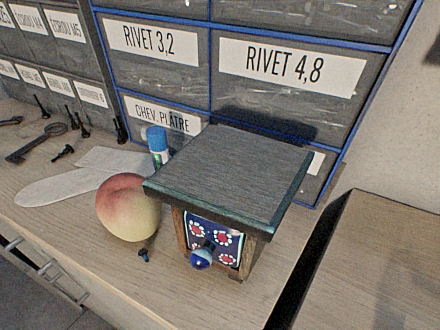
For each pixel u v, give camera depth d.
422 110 0.313
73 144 0.448
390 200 0.408
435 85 0.291
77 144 0.448
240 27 0.233
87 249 0.301
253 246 0.201
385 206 0.400
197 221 0.216
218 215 0.172
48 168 0.404
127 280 0.274
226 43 0.249
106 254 0.296
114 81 0.369
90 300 0.645
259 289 0.266
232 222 0.170
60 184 0.374
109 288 0.289
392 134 0.348
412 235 0.362
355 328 0.280
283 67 0.237
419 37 0.271
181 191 0.180
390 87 0.313
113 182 0.263
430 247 0.348
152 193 0.192
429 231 0.367
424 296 0.303
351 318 0.287
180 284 0.271
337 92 0.228
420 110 0.314
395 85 0.309
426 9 0.255
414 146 0.344
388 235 0.362
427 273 0.323
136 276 0.277
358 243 0.354
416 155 0.350
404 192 0.394
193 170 0.193
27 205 0.347
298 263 0.670
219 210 0.169
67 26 0.341
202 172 0.192
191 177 0.188
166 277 0.276
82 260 0.291
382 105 0.331
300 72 0.233
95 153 0.425
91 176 0.386
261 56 0.241
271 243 0.304
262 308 0.253
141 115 0.387
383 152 0.370
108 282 0.273
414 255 0.340
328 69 0.220
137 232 0.271
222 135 0.225
